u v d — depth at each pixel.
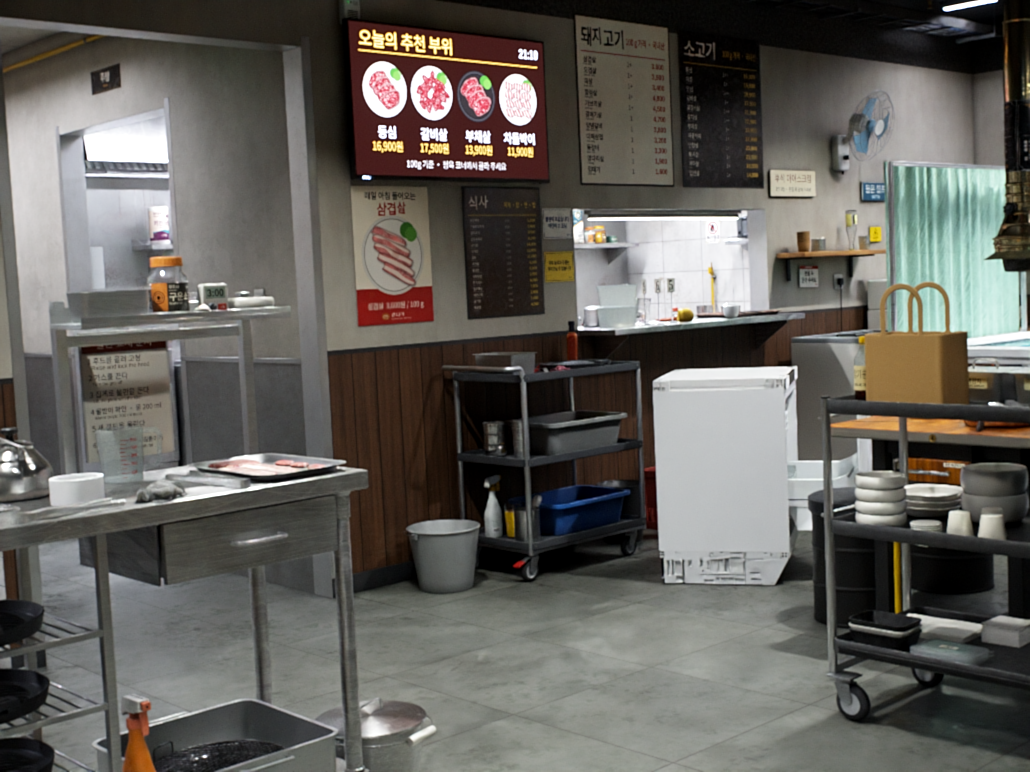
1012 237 4.451
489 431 5.745
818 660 4.273
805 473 5.764
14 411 4.533
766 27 7.306
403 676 4.309
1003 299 7.050
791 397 5.779
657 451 5.387
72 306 2.778
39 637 4.610
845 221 7.866
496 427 5.741
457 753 3.583
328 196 5.380
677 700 3.940
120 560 2.689
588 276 10.888
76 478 2.637
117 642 4.901
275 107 5.439
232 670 4.469
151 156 7.219
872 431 4.320
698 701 3.921
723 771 3.365
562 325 6.297
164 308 2.877
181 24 4.921
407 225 5.652
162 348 3.011
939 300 6.614
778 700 3.897
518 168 5.999
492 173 5.894
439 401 5.799
